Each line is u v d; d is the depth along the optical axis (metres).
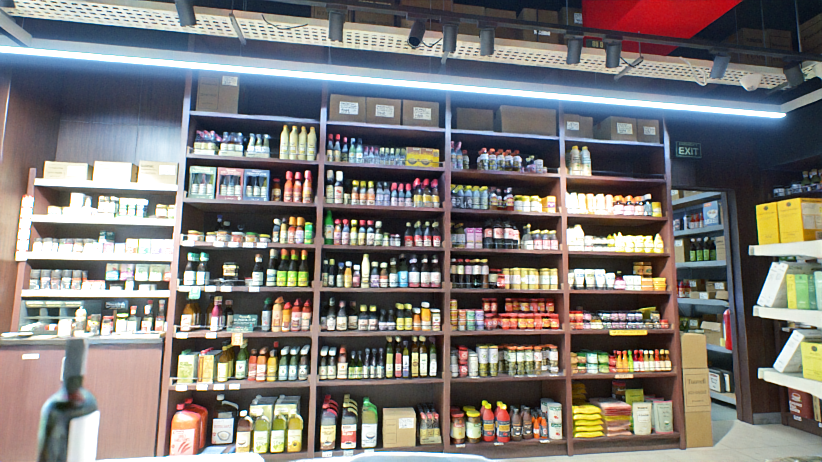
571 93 2.872
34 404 2.475
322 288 2.821
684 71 2.788
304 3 2.105
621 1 2.527
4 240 2.605
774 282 1.607
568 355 3.040
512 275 3.149
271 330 2.849
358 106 3.026
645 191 3.564
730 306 3.919
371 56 3.202
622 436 3.046
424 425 2.889
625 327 3.179
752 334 3.771
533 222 3.518
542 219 3.345
